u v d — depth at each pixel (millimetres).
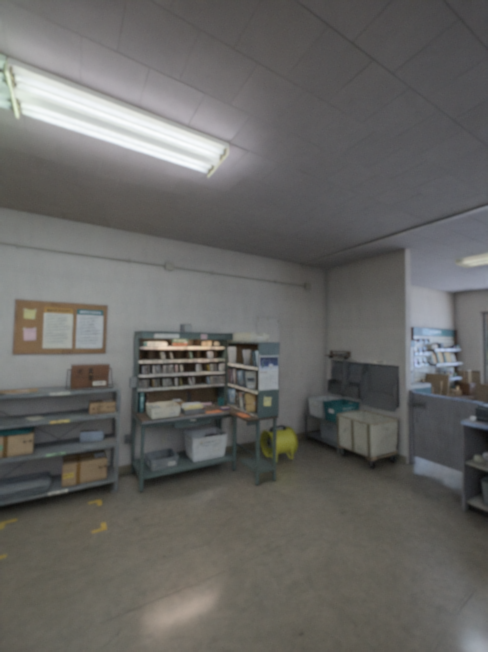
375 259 4672
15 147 2146
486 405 3117
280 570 2174
